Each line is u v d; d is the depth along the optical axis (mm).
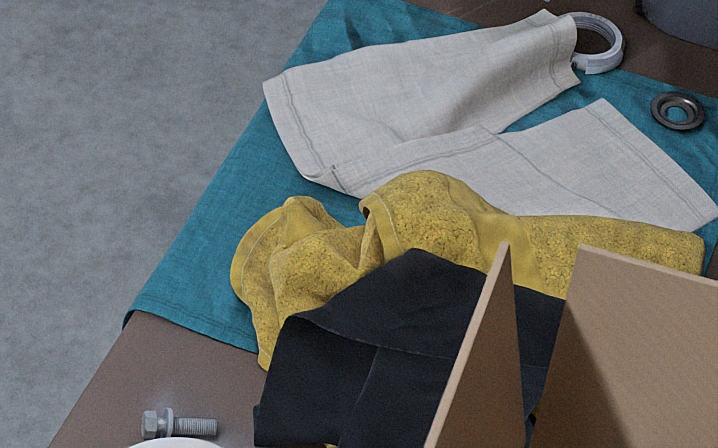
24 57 2347
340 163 1026
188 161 2224
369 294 914
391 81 1100
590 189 1034
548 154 1057
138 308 960
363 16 1148
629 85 1117
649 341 623
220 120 2281
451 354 905
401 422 893
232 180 1032
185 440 845
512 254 924
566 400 655
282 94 1083
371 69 1104
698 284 599
